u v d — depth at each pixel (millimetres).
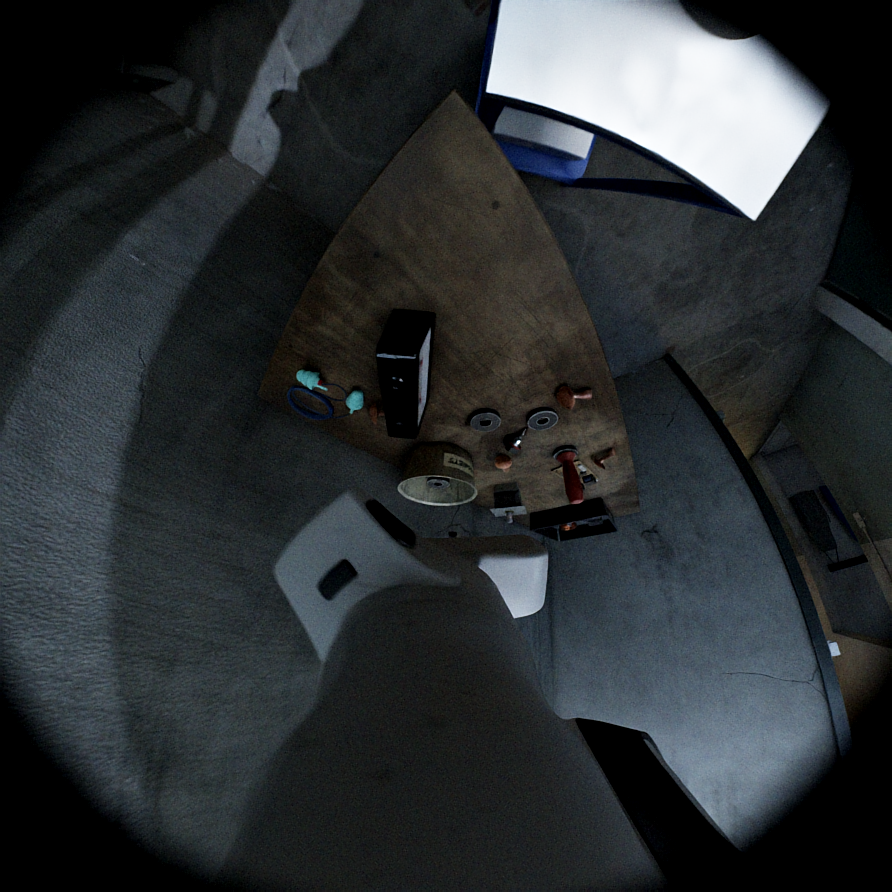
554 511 820
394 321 237
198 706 162
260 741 185
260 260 473
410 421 290
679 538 748
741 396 1219
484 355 306
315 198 643
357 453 534
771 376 1012
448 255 204
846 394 612
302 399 399
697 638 536
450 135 119
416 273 221
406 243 195
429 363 307
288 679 257
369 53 290
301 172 561
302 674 275
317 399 398
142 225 251
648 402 1086
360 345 302
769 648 357
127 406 222
